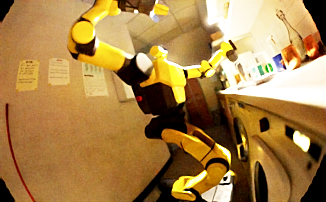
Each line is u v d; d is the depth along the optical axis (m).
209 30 2.285
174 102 0.548
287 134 0.111
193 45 2.997
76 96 0.771
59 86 0.640
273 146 0.191
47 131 0.459
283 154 0.121
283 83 0.121
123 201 0.697
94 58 0.299
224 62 1.046
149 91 0.574
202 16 2.063
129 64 0.423
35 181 0.196
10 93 0.205
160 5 0.355
